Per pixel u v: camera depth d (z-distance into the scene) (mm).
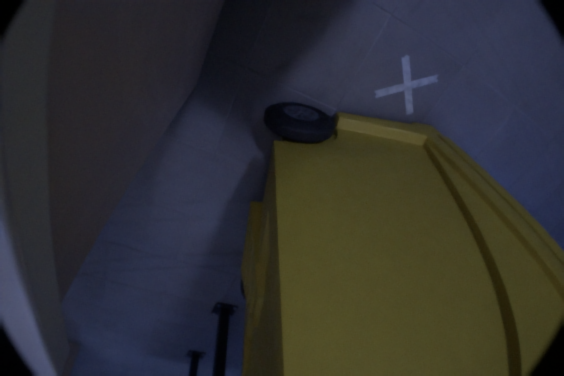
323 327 303
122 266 1227
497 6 685
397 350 291
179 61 373
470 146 961
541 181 1088
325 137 707
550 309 338
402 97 841
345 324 310
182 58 385
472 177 617
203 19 427
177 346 1735
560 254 427
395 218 493
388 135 805
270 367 451
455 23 716
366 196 535
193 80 600
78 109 142
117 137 228
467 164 676
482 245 457
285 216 447
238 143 900
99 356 1833
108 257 1187
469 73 803
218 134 877
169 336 1645
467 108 872
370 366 273
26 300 92
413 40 742
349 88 816
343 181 566
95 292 1344
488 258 431
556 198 1162
